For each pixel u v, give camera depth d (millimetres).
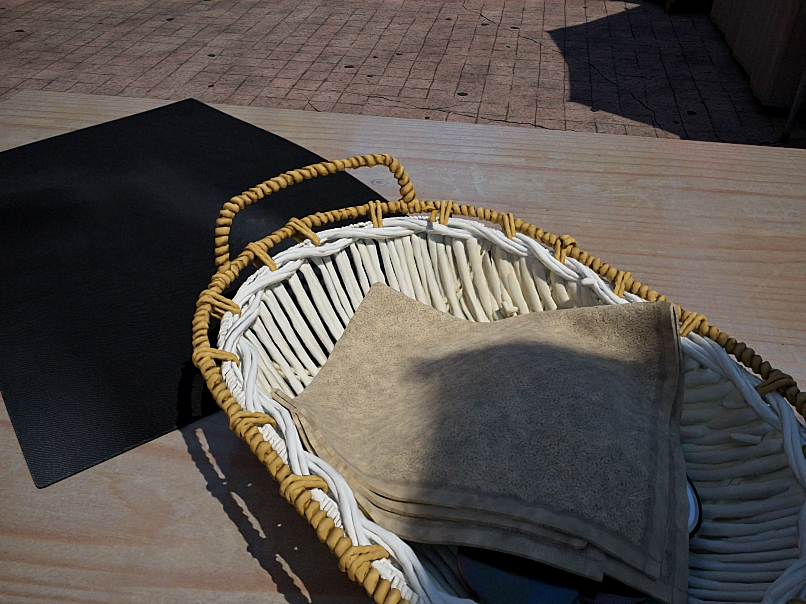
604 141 756
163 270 556
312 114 803
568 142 753
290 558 361
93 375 462
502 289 488
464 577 315
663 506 338
